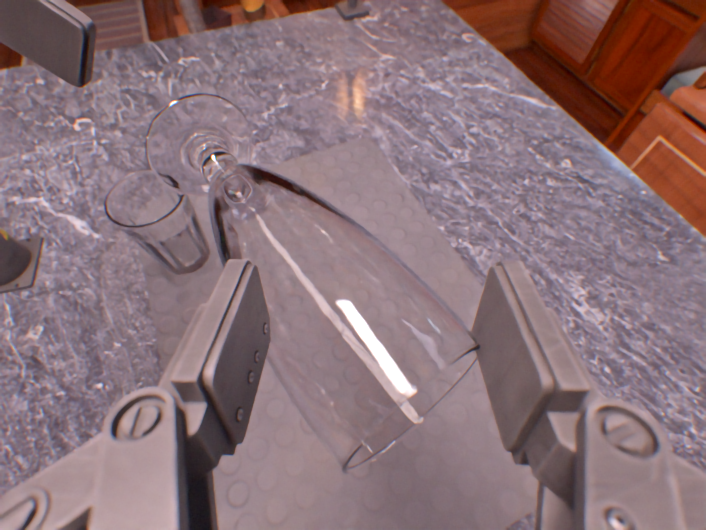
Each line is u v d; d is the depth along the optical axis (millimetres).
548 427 69
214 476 333
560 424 67
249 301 93
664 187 668
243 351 89
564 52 1784
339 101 629
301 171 535
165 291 432
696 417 363
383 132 586
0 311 423
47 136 582
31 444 351
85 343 403
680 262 458
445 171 541
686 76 1158
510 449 82
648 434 62
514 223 490
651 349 399
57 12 135
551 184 527
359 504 322
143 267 449
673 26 1347
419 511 319
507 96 636
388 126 594
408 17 780
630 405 64
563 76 1907
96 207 505
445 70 677
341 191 515
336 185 521
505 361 85
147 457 59
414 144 572
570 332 409
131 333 409
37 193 519
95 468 64
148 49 715
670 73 1177
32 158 556
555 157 556
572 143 573
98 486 56
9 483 334
